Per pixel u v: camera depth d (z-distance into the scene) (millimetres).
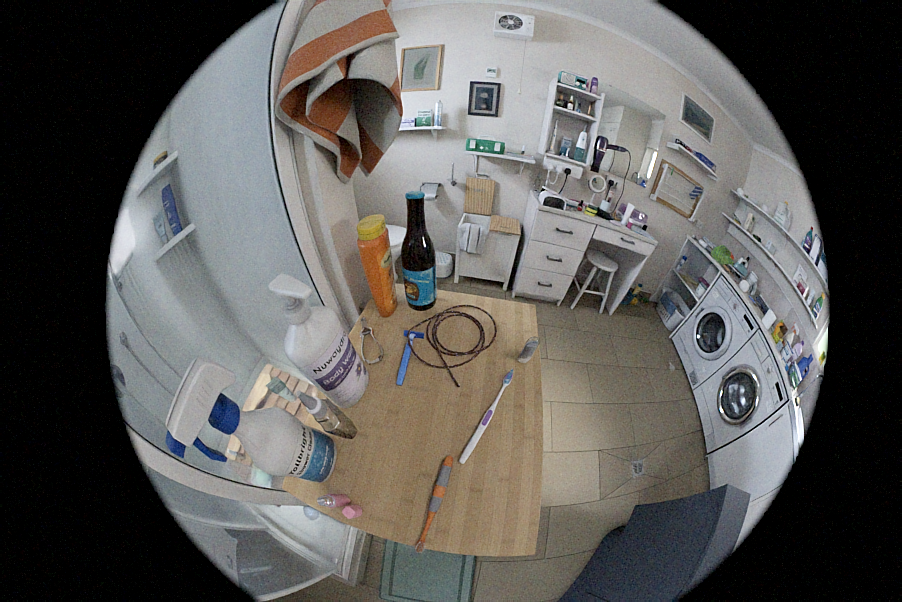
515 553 168
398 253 1506
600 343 1473
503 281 1749
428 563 490
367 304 487
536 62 760
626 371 1296
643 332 1588
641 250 1206
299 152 229
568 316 1654
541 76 837
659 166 1038
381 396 337
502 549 175
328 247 367
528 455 285
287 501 240
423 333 428
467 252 1523
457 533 194
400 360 392
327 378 239
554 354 1384
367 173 345
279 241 356
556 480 817
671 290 1740
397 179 1539
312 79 128
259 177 245
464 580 429
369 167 334
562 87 784
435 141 1293
